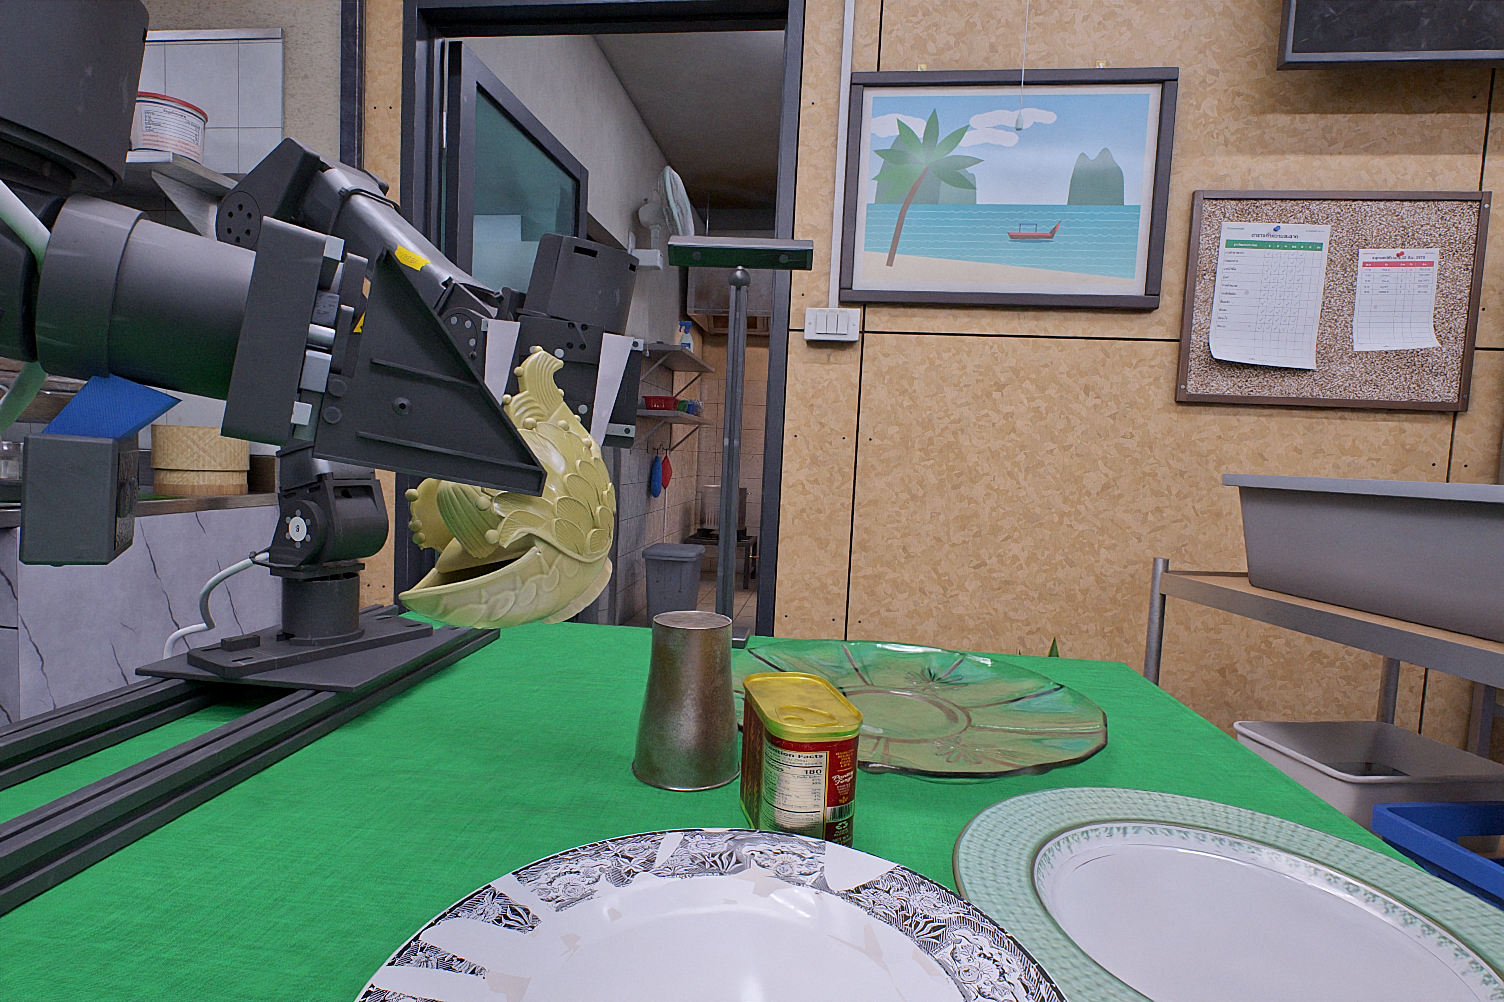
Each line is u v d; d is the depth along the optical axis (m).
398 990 0.285
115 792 0.410
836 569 1.732
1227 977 0.335
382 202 0.643
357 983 0.317
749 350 6.111
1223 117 1.571
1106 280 1.610
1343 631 0.940
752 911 0.364
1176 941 0.359
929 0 1.630
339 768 0.521
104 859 0.399
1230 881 0.414
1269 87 1.557
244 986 0.313
